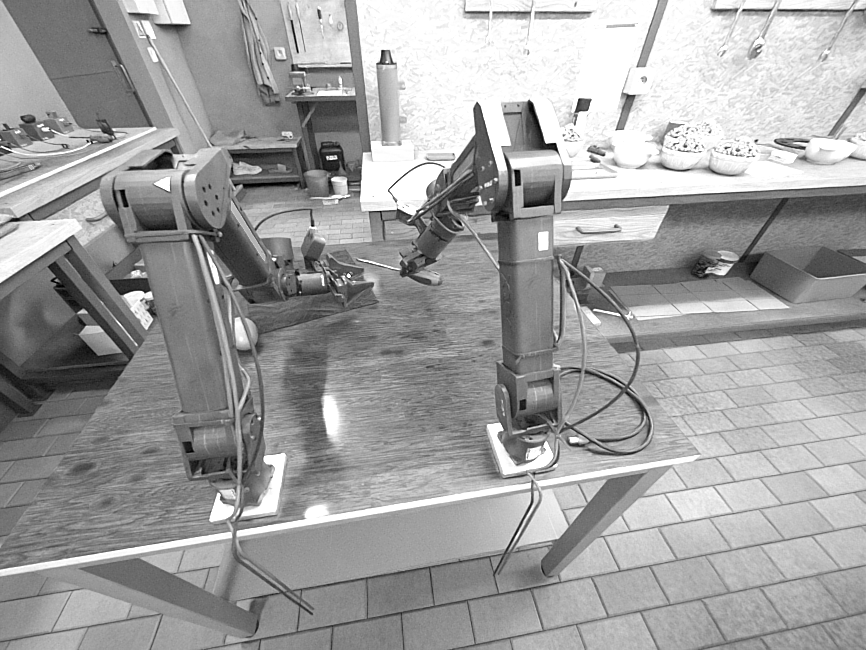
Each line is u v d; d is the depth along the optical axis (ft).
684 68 4.654
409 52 4.158
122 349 4.662
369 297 2.661
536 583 3.359
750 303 5.957
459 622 3.135
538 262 1.234
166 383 2.007
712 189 3.790
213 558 3.525
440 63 4.269
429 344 2.256
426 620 3.146
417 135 4.779
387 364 2.119
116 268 6.266
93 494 1.519
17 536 1.392
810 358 5.694
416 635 3.067
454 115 4.673
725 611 3.191
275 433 1.751
